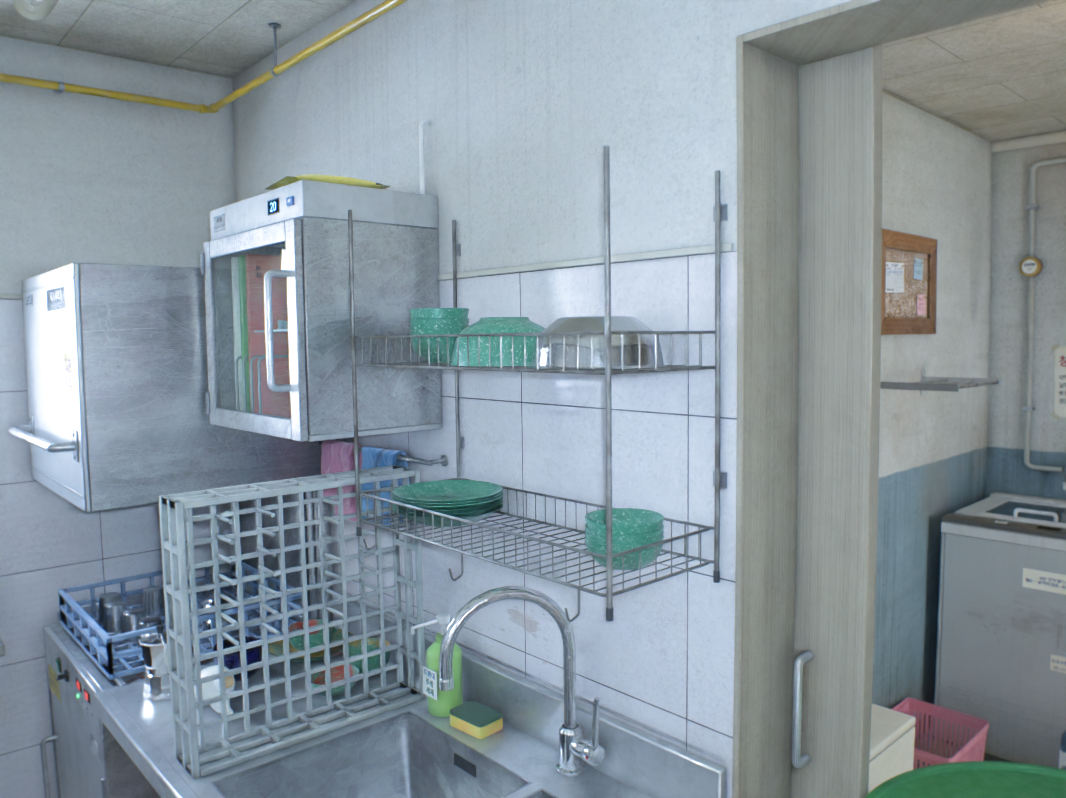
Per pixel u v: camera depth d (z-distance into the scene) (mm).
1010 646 2930
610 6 1353
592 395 1438
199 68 2412
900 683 3051
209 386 1892
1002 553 2937
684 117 1256
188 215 2449
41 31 2071
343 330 1603
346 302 1604
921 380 3035
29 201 2158
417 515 1473
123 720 1631
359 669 1847
